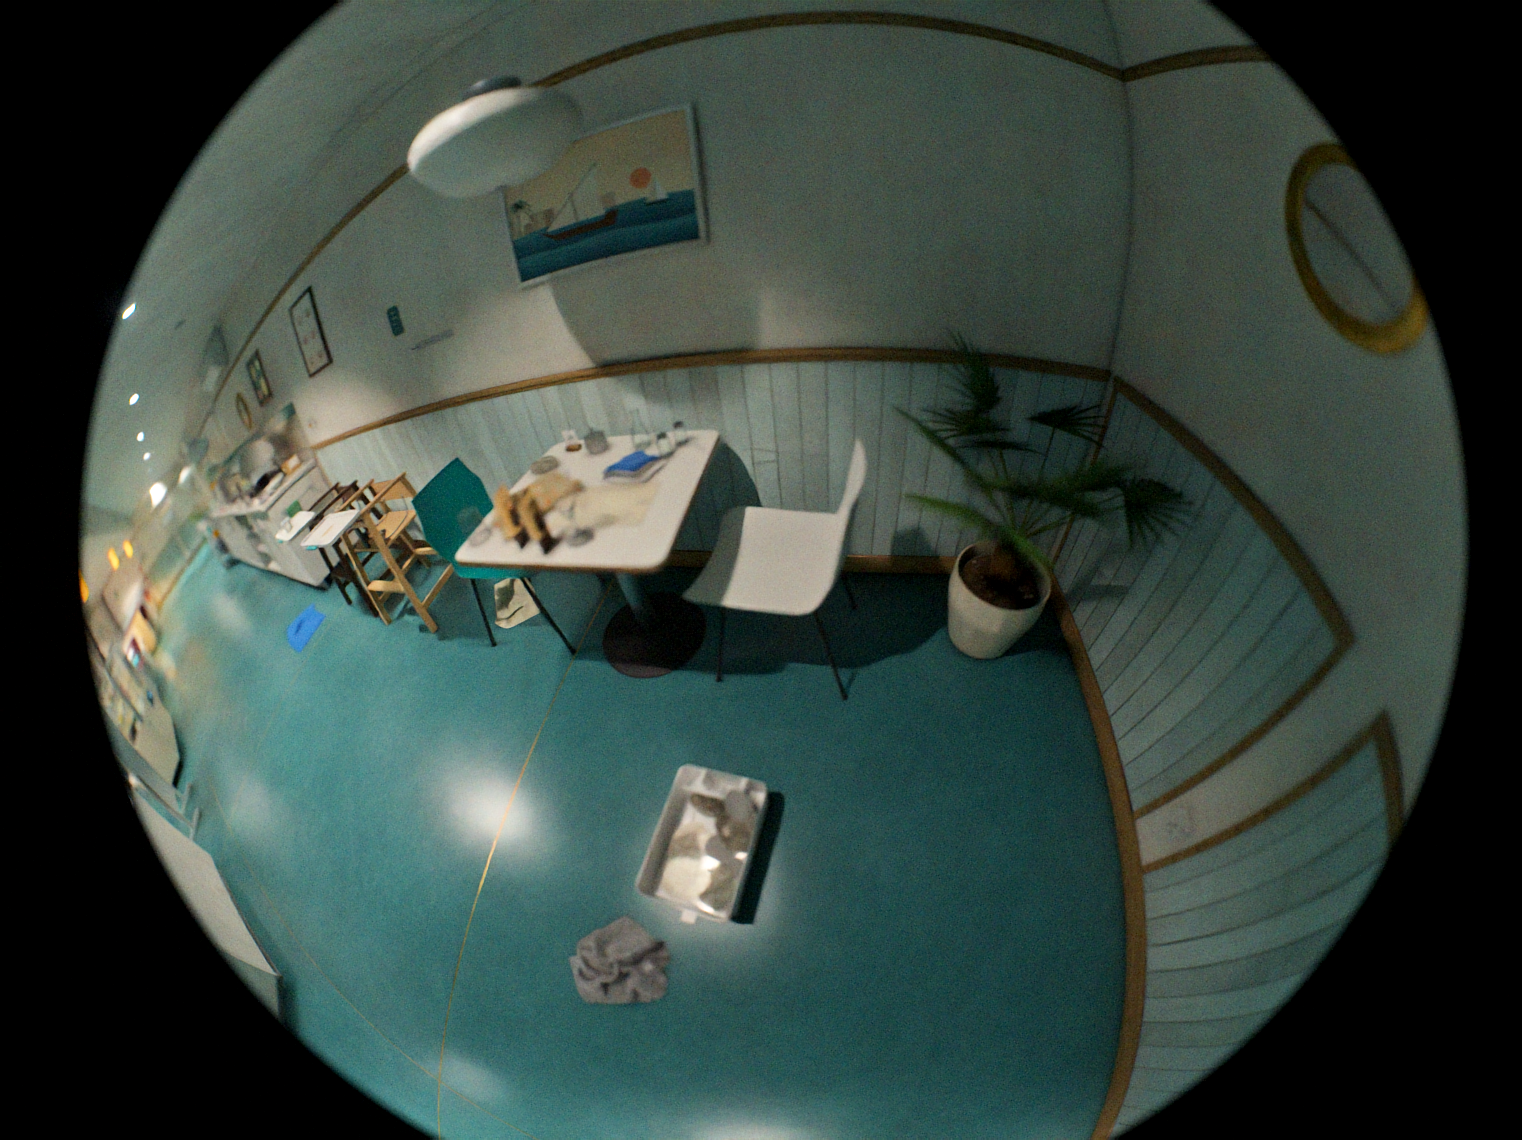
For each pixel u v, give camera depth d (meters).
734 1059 0.492
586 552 0.978
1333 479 0.282
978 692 1.352
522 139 0.494
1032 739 1.172
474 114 0.374
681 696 1.459
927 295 1.107
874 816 1.070
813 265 1.100
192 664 1.206
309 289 1.047
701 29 0.574
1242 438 0.555
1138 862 0.671
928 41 0.544
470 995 0.505
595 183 0.942
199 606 1.956
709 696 1.454
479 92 0.393
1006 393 1.259
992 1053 0.391
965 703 1.327
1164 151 0.457
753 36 0.601
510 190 0.931
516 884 0.879
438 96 0.589
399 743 1.230
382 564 2.246
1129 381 1.010
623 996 0.626
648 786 1.190
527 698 1.456
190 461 1.368
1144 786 0.788
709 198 0.986
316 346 1.292
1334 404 0.248
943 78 0.629
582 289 1.199
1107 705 1.094
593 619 1.777
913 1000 0.603
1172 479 0.844
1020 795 1.033
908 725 1.296
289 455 1.911
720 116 0.803
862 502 1.641
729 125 0.823
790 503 1.691
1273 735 0.378
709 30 0.579
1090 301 0.986
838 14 0.513
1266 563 0.489
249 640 1.605
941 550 1.747
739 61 0.668
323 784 0.966
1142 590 0.986
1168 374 0.807
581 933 0.785
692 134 0.835
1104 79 0.437
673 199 0.983
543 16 0.448
